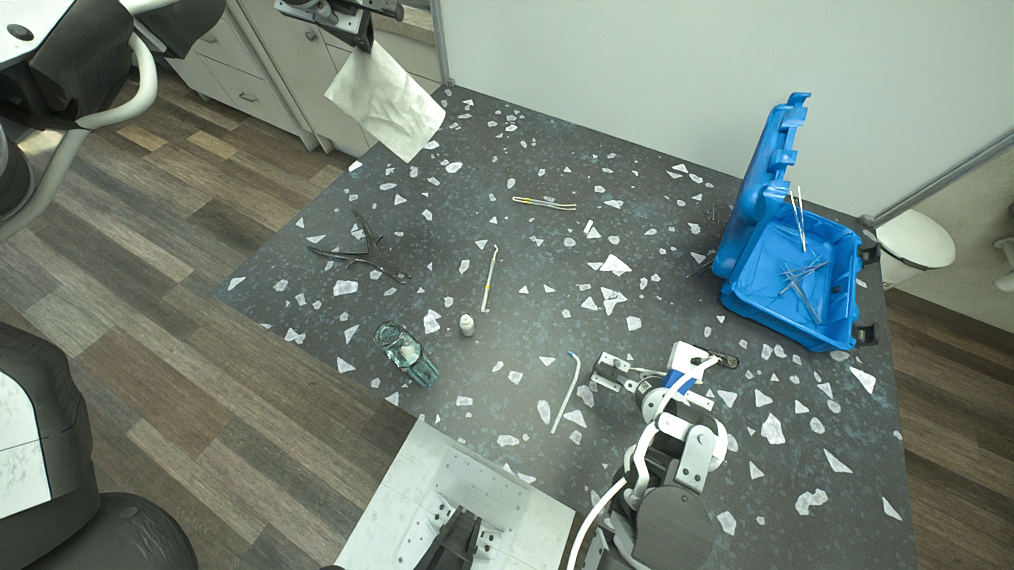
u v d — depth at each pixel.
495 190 0.767
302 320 0.586
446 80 0.970
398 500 0.725
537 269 0.659
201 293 1.476
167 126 2.064
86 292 1.459
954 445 1.249
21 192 0.145
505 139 0.864
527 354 0.568
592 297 0.630
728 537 0.445
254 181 1.842
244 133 2.052
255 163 1.917
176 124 2.077
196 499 1.087
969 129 0.561
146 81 0.150
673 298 0.635
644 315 0.614
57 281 1.482
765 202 0.423
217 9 0.185
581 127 0.902
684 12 0.616
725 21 0.599
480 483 0.738
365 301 0.610
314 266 0.645
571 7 0.693
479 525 0.637
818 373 0.567
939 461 1.219
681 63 0.682
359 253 0.653
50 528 0.125
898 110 0.585
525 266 0.661
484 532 0.651
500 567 0.665
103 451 1.148
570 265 0.666
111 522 0.147
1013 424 1.296
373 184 0.765
